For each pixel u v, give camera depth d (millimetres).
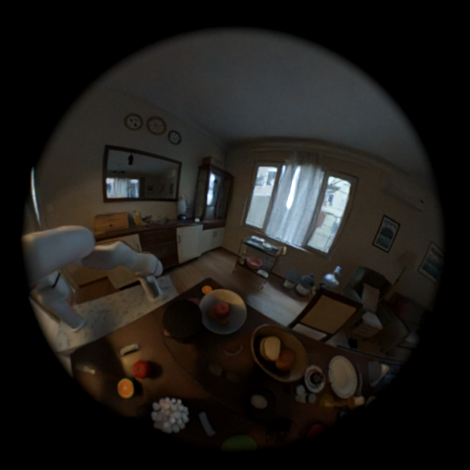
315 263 1392
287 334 278
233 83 332
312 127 645
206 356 214
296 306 1196
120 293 389
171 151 1020
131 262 281
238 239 2275
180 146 1079
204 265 1823
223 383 134
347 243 1012
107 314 231
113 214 708
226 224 2389
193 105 622
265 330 314
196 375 144
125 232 697
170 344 215
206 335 291
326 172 987
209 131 1231
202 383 123
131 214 946
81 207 351
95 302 226
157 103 423
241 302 411
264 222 1832
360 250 876
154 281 470
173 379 109
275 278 1832
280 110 588
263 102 536
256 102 556
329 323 377
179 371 140
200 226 1648
